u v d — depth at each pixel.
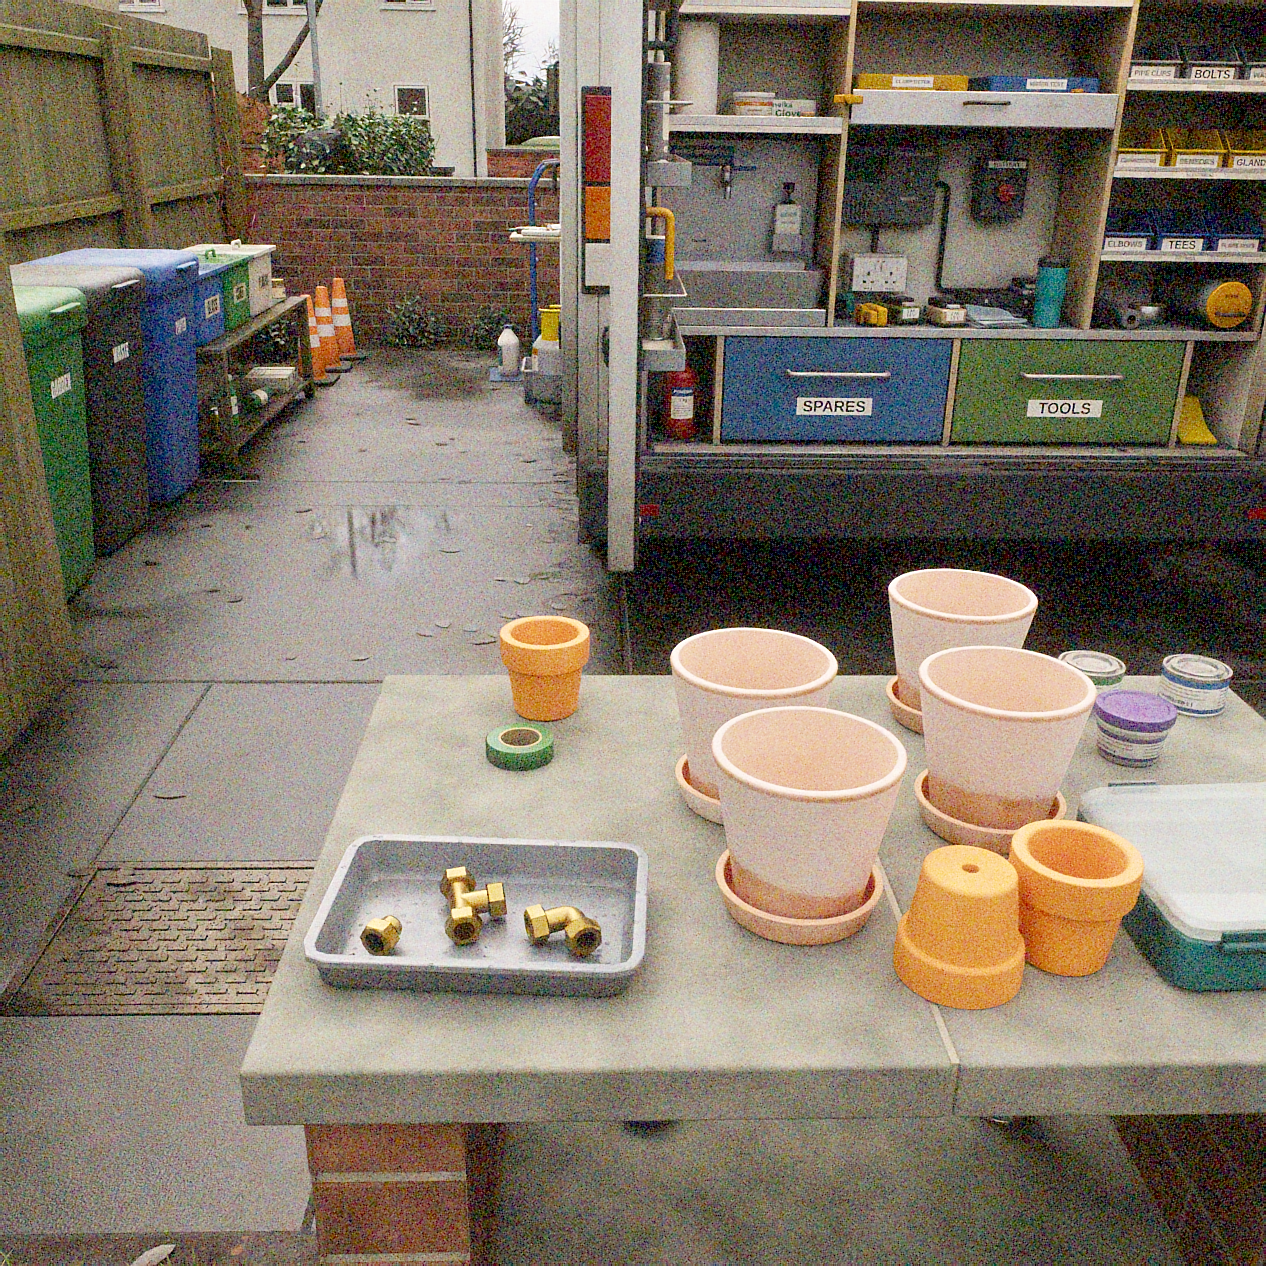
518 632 1.233
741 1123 1.307
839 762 0.945
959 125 3.046
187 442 4.715
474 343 7.989
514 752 1.119
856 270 3.390
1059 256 3.424
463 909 0.879
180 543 4.232
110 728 2.949
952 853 0.854
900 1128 1.304
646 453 3.254
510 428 5.893
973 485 3.238
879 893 0.909
